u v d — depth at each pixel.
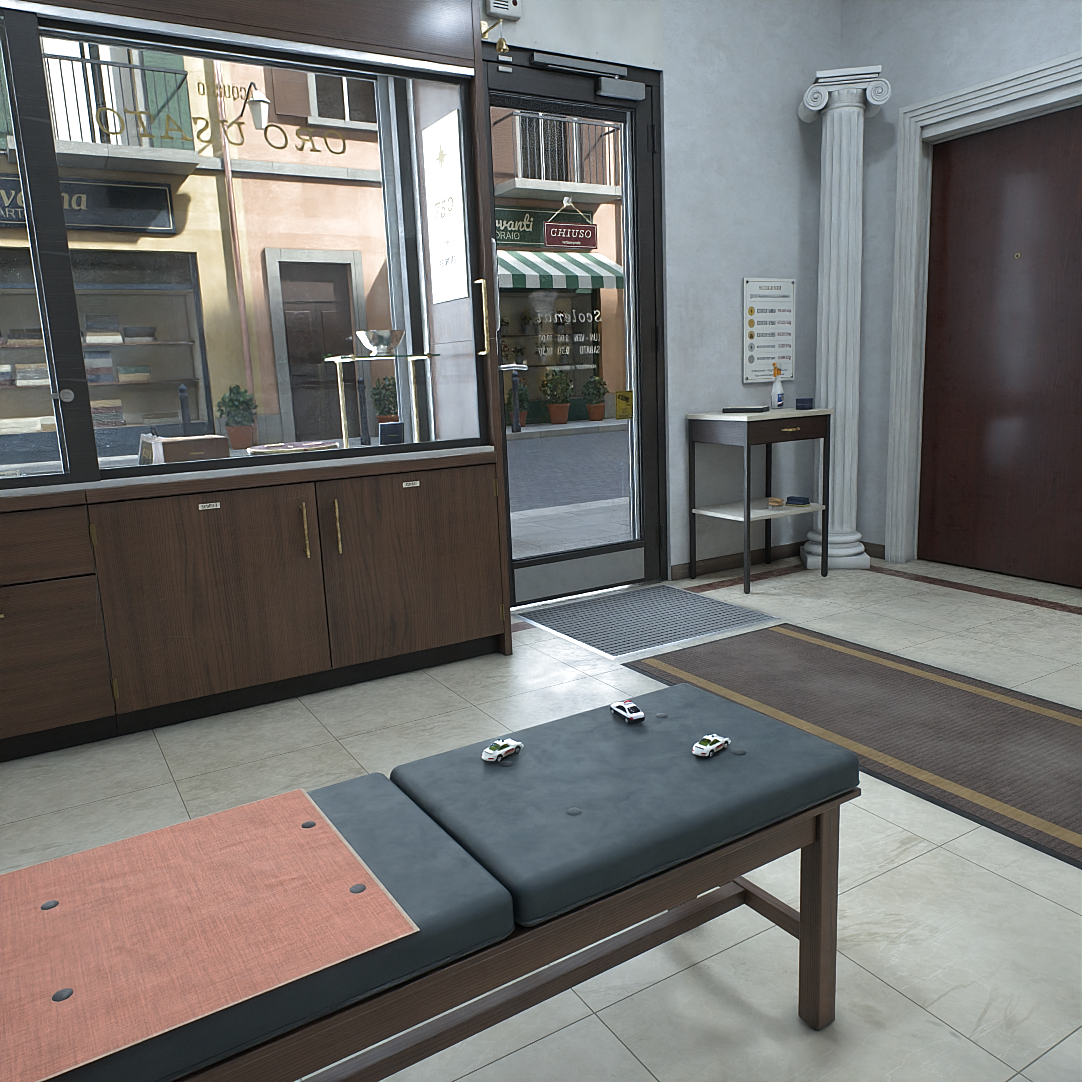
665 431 4.179
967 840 1.901
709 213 4.104
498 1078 1.314
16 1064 0.767
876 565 4.427
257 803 1.224
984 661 2.992
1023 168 3.805
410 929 0.931
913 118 4.063
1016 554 4.064
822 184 4.176
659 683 2.916
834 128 4.072
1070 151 3.633
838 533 4.395
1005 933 1.592
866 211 4.373
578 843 1.088
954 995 1.444
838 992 1.462
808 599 3.856
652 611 3.755
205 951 0.909
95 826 2.123
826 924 1.347
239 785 2.307
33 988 0.864
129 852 1.109
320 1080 1.120
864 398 4.532
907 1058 1.319
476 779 1.270
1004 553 4.114
